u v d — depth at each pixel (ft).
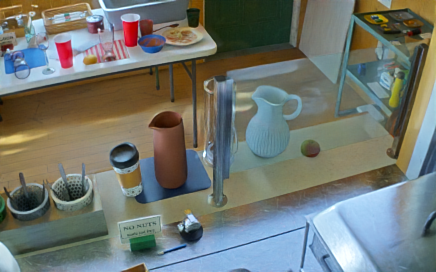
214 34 12.787
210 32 12.709
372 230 3.240
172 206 4.700
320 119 10.928
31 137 10.345
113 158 4.481
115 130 10.555
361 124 5.754
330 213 3.430
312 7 12.513
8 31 8.690
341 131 5.643
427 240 3.153
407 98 4.792
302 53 13.328
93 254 4.211
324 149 5.384
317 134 5.594
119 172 4.542
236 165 5.169
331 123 5.763
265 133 4.982
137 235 4.243
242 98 11.548
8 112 11.082
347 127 5.705
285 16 13.175
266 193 4.846
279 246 4.321
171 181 4.751
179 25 9.124
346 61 9.343
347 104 11.413
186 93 11.696
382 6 10.095
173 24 9.090
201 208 4.683
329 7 11.760
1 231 3.948
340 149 5.386
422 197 3.481
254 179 5.004
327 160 5.239
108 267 4.105
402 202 3.444
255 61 12.930
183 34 8.722
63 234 4.212
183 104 11.336
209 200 4.745
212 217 4.580
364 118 5.851
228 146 4.340
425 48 4.432
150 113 11.051
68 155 9.890
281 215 4.602
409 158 4.931
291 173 5.076
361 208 3.404
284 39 13.639
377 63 9.755
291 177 5.029
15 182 9.232
